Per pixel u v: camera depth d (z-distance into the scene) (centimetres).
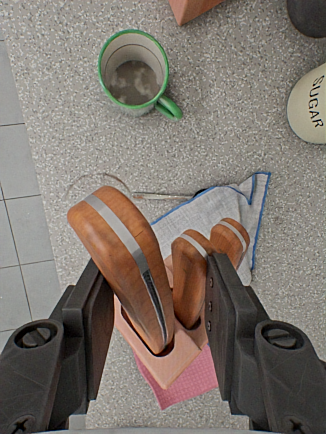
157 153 45.6
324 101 36.7
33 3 41.1
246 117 45.5
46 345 7.0
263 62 44.3
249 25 43.3
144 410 53.4
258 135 46.1
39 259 140.1
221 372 9.0
